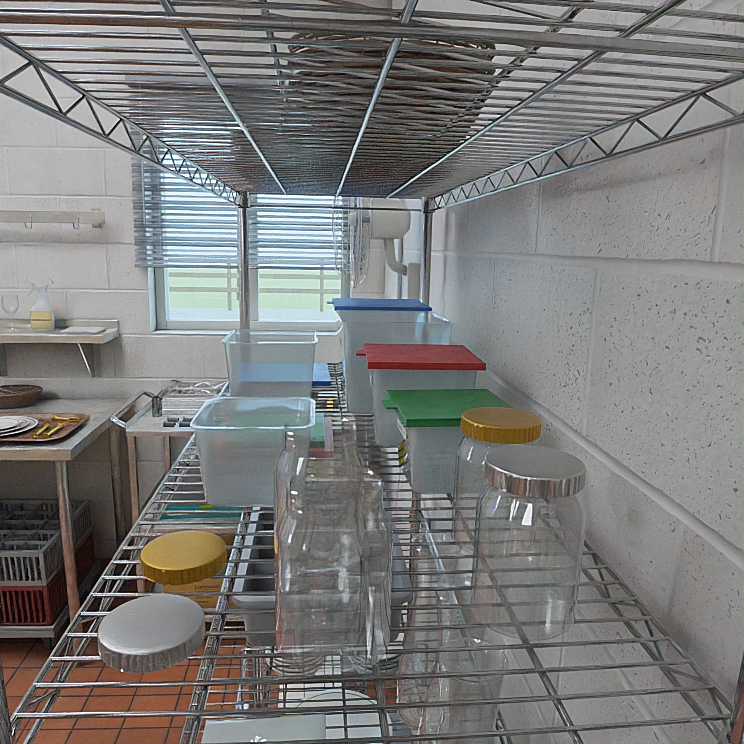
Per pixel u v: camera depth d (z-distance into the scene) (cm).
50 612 230.1
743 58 25.7
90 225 262.5
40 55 247.2
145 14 23.4
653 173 54.8
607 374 63.7
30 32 33.6
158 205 273.7
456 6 134.1
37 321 256.2
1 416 240.0
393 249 180.7
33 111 251.3
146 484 287.7
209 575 52.3
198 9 249.1
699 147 47.9
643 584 56.0
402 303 131.3
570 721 37.5
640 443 57.0
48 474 282.7
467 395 78.2
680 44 25.3
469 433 56.0
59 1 28.8
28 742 37.5
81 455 282.3
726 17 28.9
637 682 56.6
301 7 29.7
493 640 103.8
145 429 226.1
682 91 42.6
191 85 44.8
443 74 41.0
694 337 48.7
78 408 259.1
